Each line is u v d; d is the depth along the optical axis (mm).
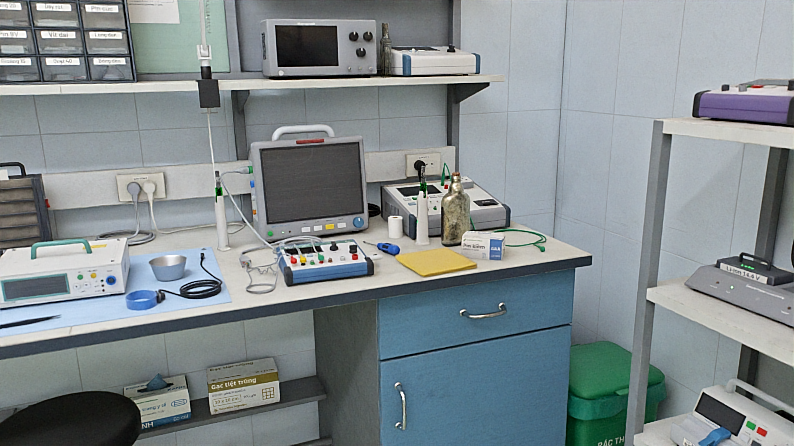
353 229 1788
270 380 1994
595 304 2275
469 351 1577
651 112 1923
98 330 1190
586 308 2327
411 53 1826
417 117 2136
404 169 2078
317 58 1736
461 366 1579
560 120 2348
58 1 1492
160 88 1541
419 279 1425
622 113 2040
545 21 2228
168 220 1916
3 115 1697
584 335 2357
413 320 1494
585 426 1850
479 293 1546
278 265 1509
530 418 1706
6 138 1712
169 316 1242
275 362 2161
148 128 1834
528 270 1526
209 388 1932
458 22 2056
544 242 1695
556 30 2253
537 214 2417
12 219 1566
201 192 1855
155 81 1731
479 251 1557
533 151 2341
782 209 1563
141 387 1925
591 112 2181
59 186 1715
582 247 2308
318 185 1729
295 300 1320
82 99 1755
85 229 1838
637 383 1527
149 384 1905
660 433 1567
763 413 1414
